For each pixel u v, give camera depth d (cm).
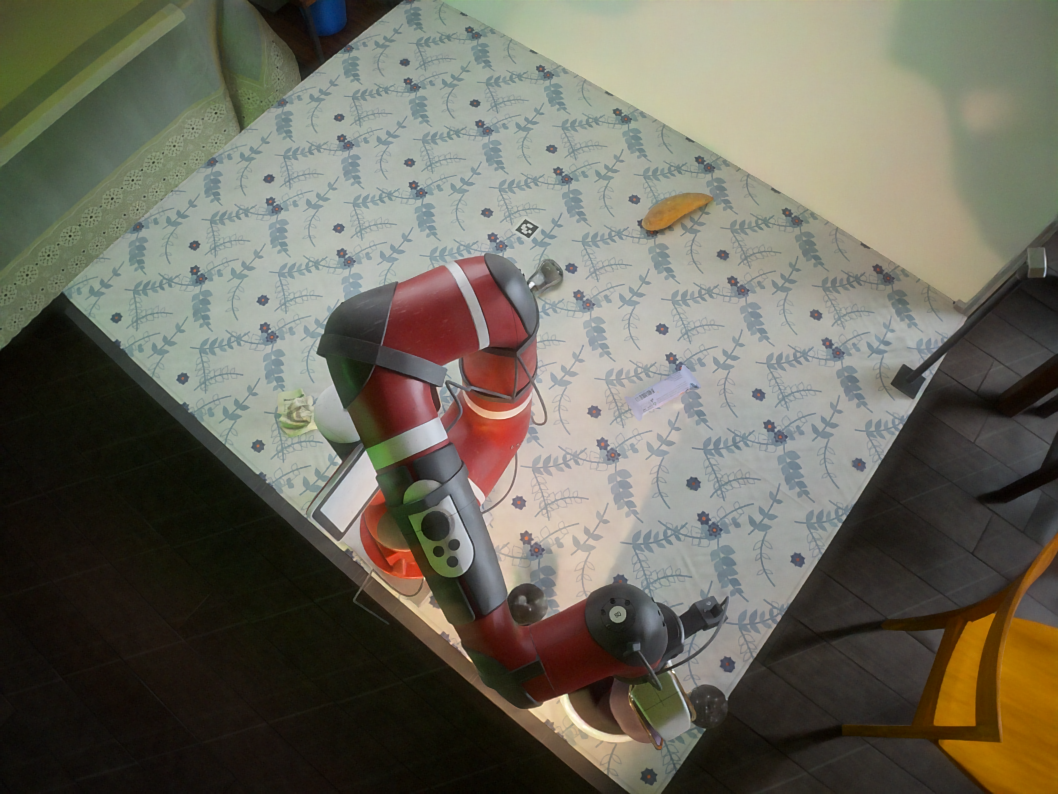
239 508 236.2
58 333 262.6
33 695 214.1
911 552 226.2
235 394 161.2
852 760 203.6
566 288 169.6
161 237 177.8
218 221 179.1
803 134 160.9
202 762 206.9
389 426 78.0
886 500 232.8
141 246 177.0
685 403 158.3
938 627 189.4
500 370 94.9
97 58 214.9
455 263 81.6
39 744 208.5
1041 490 232.7
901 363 160.9
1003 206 139.6
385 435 78.2
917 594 221.1
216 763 206.8
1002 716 166.3
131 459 243.3
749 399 158.3
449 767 205.9
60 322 264.4
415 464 78.0
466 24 203.5
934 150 141.3
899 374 158.6
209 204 181.2
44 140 212.0
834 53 140.2
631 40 173.2
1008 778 160.3
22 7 226.9
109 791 203.6
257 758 207.3
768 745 206.1
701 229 175.2
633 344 163.8
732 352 162.7
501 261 81.1
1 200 211.7
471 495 81.4
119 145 236.0
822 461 152.7
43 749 208.0
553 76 195.0
